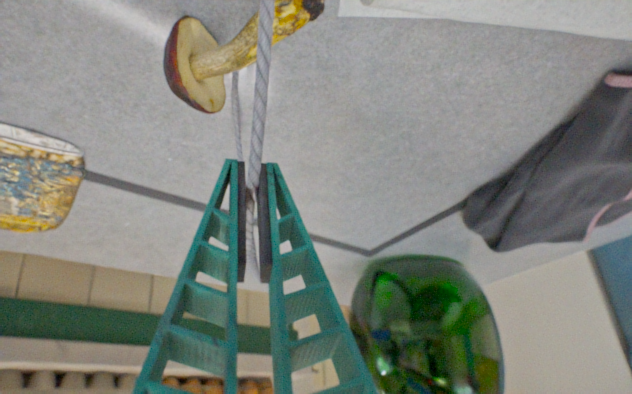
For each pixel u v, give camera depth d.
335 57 0.199
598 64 0.216
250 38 0.163
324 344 0.081
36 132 0.227
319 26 0.184
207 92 0.177
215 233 0.100
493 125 0.252
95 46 0.183
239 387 0.993
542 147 0.264
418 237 0.384
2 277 0.776
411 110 0.235
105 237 0.338
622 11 0.158
